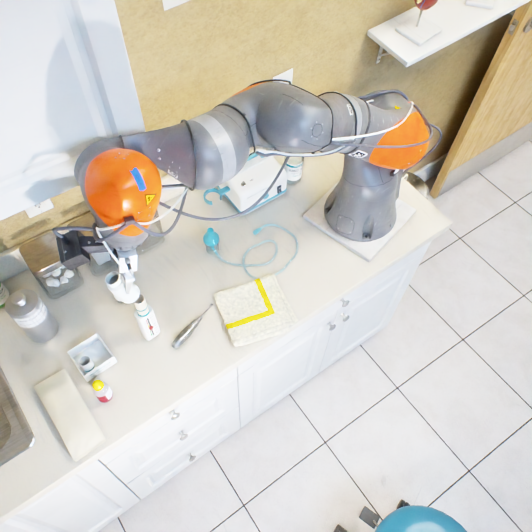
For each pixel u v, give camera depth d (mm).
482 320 2595
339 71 1858
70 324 1529
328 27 1668
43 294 1578
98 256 1590
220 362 1478
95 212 933
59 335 1511
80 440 1344
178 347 1481
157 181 910
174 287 1599
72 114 954
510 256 2792
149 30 1302
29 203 1040
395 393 2395
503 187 3032
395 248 1690
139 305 1342
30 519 1489
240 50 1517
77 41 873
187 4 1314
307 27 1613
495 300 2654
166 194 1742
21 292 1362
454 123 2746
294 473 2209
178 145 981
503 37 2176
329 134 1114
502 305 2641
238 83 1603
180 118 1564
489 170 3097
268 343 1524
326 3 1591
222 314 1532
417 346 2516
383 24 1805
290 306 1569
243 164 1049
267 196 1727
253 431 2293
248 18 1455
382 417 2337
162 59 1382
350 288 1612
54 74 882
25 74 855
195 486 2176
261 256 1664
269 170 1710
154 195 918
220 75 1538
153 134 992
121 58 930
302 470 2216
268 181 1693
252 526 2107
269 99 1080
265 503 2149
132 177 873
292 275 1630
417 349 2508
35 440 1363
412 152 1351
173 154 992
